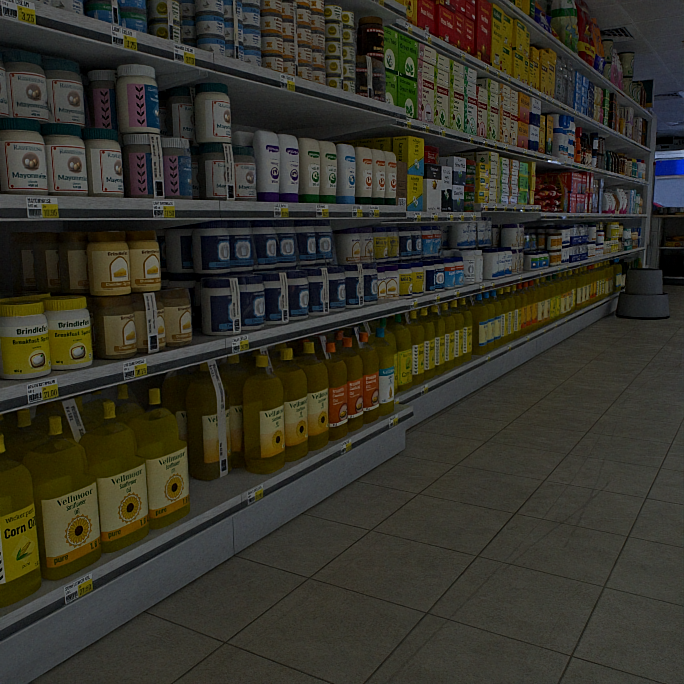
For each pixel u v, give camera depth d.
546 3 4.538
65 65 1.388
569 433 2.747
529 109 3.916
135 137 1.449
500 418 2.969
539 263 4.332
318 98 1.918
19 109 1.321
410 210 2.741
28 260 1.537
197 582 1.644
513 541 1.830
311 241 2.189
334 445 2.083
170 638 1.422
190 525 1.573
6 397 1.199
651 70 7.488
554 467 2.372
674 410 3.053
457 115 3.036
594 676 1.285
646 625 1.443
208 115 1.628
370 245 2.708
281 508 1.925
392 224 3.505
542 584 1.612
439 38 2.823
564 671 1.300
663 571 1.663
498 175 3.553
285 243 2.086
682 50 6.618
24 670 1.271
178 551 1.590
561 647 1.373
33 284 1.547
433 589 1.597
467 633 1.425
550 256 4.586
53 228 1.866
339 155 2.114
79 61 1.483
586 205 5.225
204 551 1.666
